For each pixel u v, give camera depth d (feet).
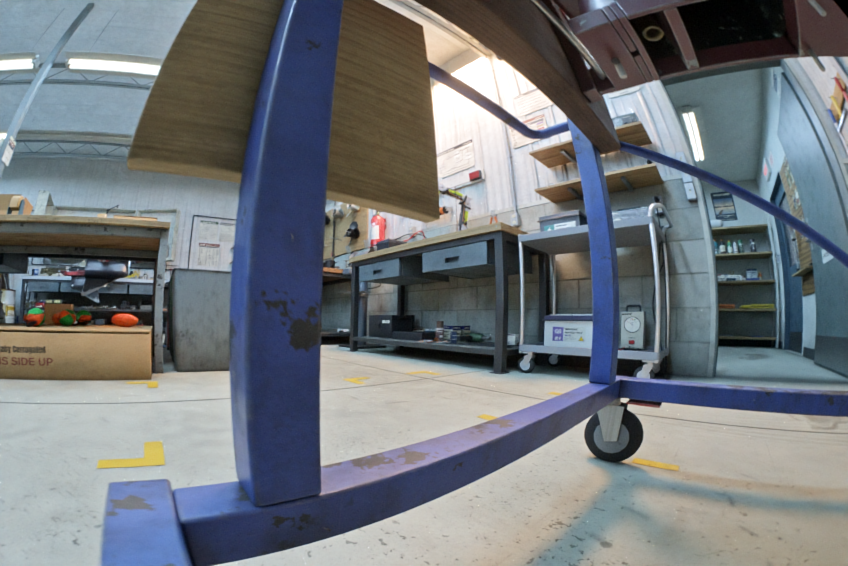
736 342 9.128
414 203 0.858
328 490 0.579
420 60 0.894
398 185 0.827
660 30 0.492
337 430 2.573
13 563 0.495
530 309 6.979
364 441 2.333
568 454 1.878
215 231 18.190
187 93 0.521
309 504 0.542
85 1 3.715
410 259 8.014
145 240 5.232
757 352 6.301
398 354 8.736
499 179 7.551
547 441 1.056
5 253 4.716
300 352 0.539
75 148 11.975
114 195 14.753
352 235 12.455
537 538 1.037
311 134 0.541
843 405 0.434
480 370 5.881
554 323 5.640
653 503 1.073
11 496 0.867
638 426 1.529
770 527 0.490
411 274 8.031
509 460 0.908
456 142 8.645
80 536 0.816
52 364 3.273
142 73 5.788
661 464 1.445
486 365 6.558
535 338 6.842
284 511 0.515
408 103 0.854
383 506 0.638
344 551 1.047
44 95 7.185
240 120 0.592
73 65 4.495
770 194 6.022
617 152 4.998
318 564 0.957
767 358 4.890
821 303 2.829
